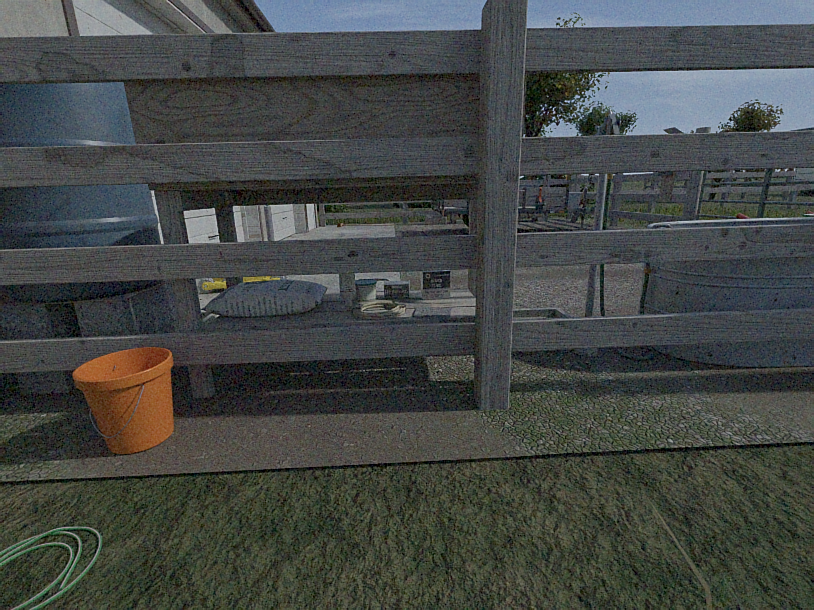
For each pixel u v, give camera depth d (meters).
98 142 1.490
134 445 1.251
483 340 1.379
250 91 1.273
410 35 1.217
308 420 1.422
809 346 1.695
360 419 1.419
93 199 1.502
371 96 1.291
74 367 1.461
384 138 1.327
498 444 1.259
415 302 1.808
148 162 1.284
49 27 2.067
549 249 1.414
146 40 1.192
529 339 1.505
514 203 1.257
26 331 1.595
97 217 1.520
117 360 1.358
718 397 1.495
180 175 1.298
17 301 1.572
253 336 1.457
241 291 1.644
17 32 1.886
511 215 1.267
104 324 1.600
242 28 4.874
